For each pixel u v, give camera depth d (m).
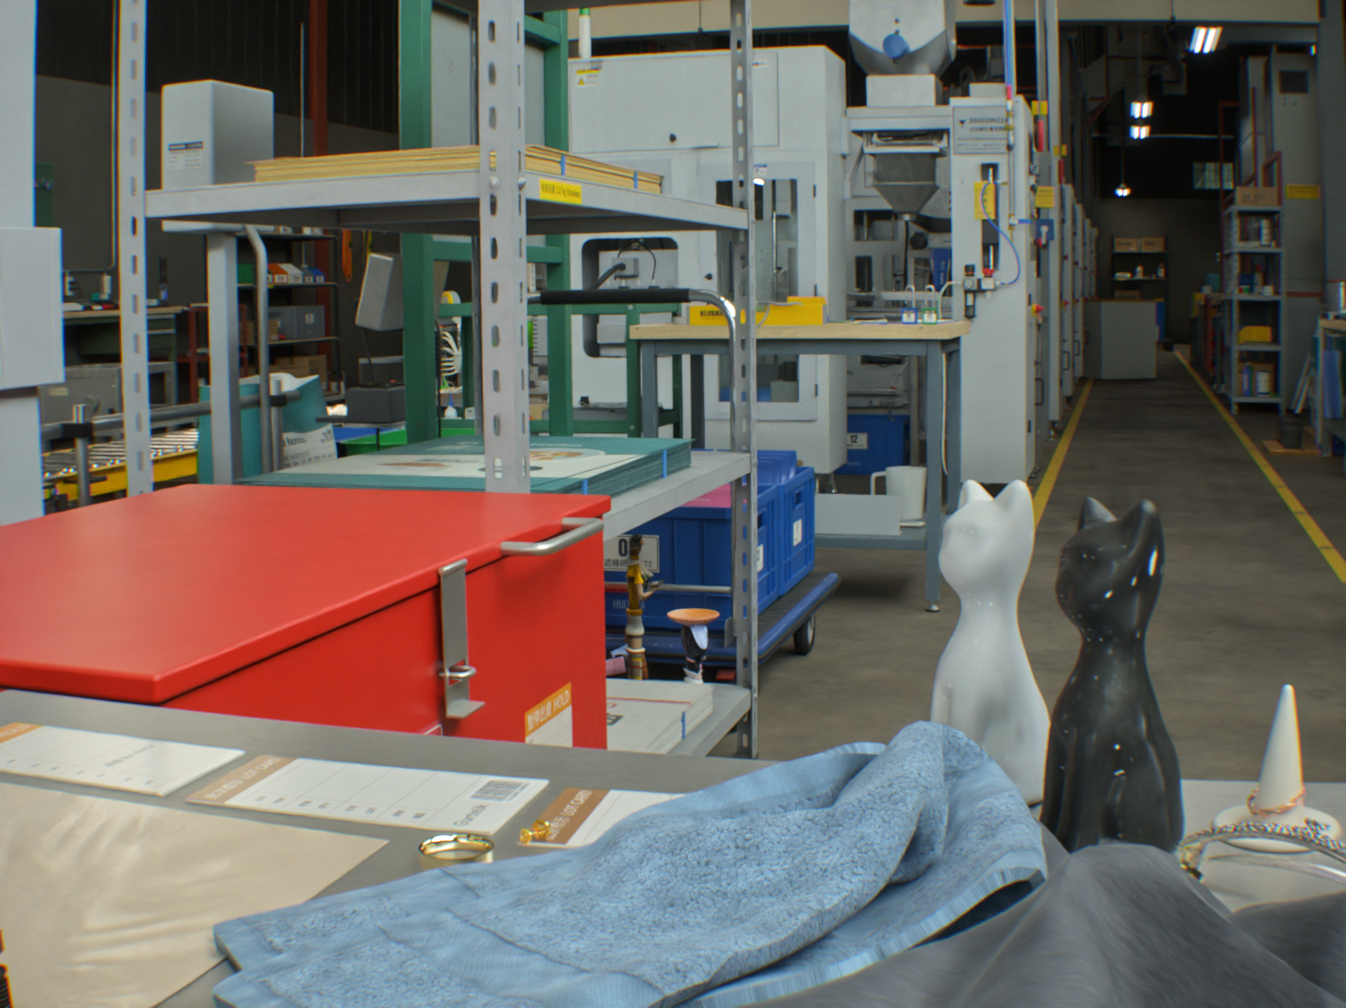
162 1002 0.388
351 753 0.623
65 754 0.607
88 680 0.935
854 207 10.134
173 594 1.180
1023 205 6.317
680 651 3.191
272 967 0.392
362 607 1.181
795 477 3.738
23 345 1.912
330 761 0.612
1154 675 3.601
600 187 2.114
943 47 6.730
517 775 0.595
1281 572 4.858
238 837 0.518
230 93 2.713
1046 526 5.945
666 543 3.290
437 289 3.650
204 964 0.412
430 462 2.416
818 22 11.988
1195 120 25.363
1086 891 0.345
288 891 0.470
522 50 1.822
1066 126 12.157
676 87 6.581
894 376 10.006
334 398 8.582
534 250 3.893
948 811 0.444
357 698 1.187
